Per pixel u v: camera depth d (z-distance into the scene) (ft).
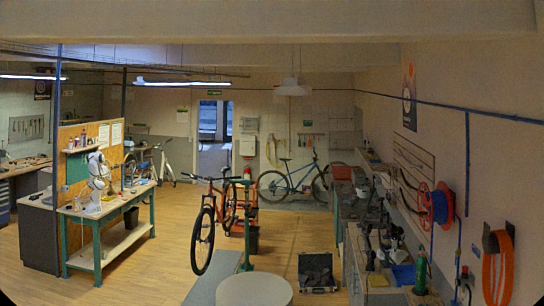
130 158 25.819
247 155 24.805
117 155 15.873
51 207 11.280
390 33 4.090
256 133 25.020
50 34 4.679
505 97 4.635
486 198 4.966
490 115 4.953
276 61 11.760
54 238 10.964
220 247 14.755
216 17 4.393
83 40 4.916
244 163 24.723
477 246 5.054
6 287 9.140
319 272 11.686
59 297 9.487
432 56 8.051
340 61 11.493
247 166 24.256
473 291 4.927
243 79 25.861
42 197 12.151
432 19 4.050
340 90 24.837
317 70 18.952
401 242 9.505
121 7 4.595
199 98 25.973
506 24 3.915
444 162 6.994
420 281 6.571
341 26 4.176
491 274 4.448
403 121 10.691
